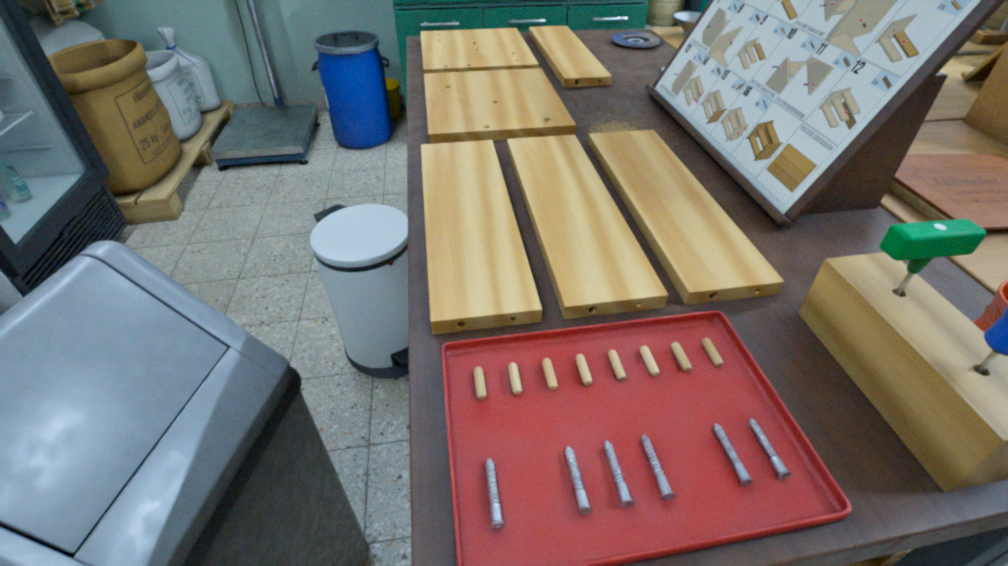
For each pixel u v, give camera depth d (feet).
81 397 1.686
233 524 2.017
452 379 1.422
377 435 4.443
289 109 8.958
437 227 1.905
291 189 7.578
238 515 2.045
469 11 7.405
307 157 8.361
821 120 1.977
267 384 2.209
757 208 2.145
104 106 6.055
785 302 1.699
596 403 1.366
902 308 1.351
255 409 2.122
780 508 1.150
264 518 2.241
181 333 2.026
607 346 1.523
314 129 9.195
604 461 1.237
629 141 2.483
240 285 5.922
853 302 1.422
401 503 3.983
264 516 2.239
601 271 1.720
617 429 1.306
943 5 1.672
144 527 1.664
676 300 1.701
